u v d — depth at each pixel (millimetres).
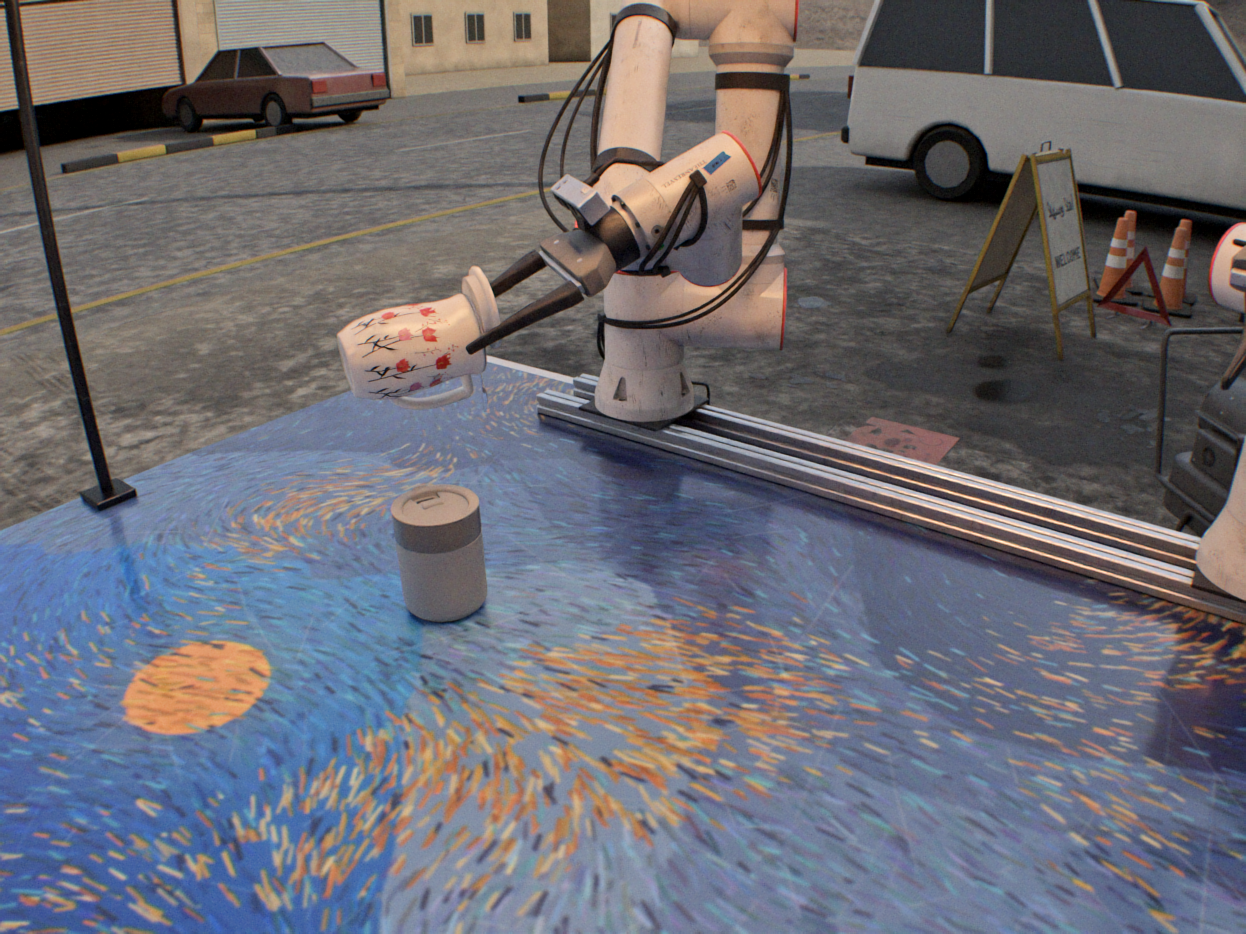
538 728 816
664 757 782
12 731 786
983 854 673
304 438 1393
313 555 1084
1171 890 624
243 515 1173
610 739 803
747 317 1272
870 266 5568
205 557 1078
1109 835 680
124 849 671
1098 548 1021
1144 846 666
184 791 734
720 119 1223
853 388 3703
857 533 1122
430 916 632
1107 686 846
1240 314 4645
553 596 1006
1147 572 976
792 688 862
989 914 622
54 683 854
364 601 997
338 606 988
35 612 965
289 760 773
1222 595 920
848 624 953
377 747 791
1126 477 2971
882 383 3754
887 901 638
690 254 1032
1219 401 2417
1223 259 758
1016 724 805
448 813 723
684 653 914
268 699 846
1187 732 780
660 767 771
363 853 683
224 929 611
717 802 734
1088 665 877
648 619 967
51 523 1152
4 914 601
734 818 718
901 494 1147
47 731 790
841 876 662
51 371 4062
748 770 766
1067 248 4084
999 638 923
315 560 1074
